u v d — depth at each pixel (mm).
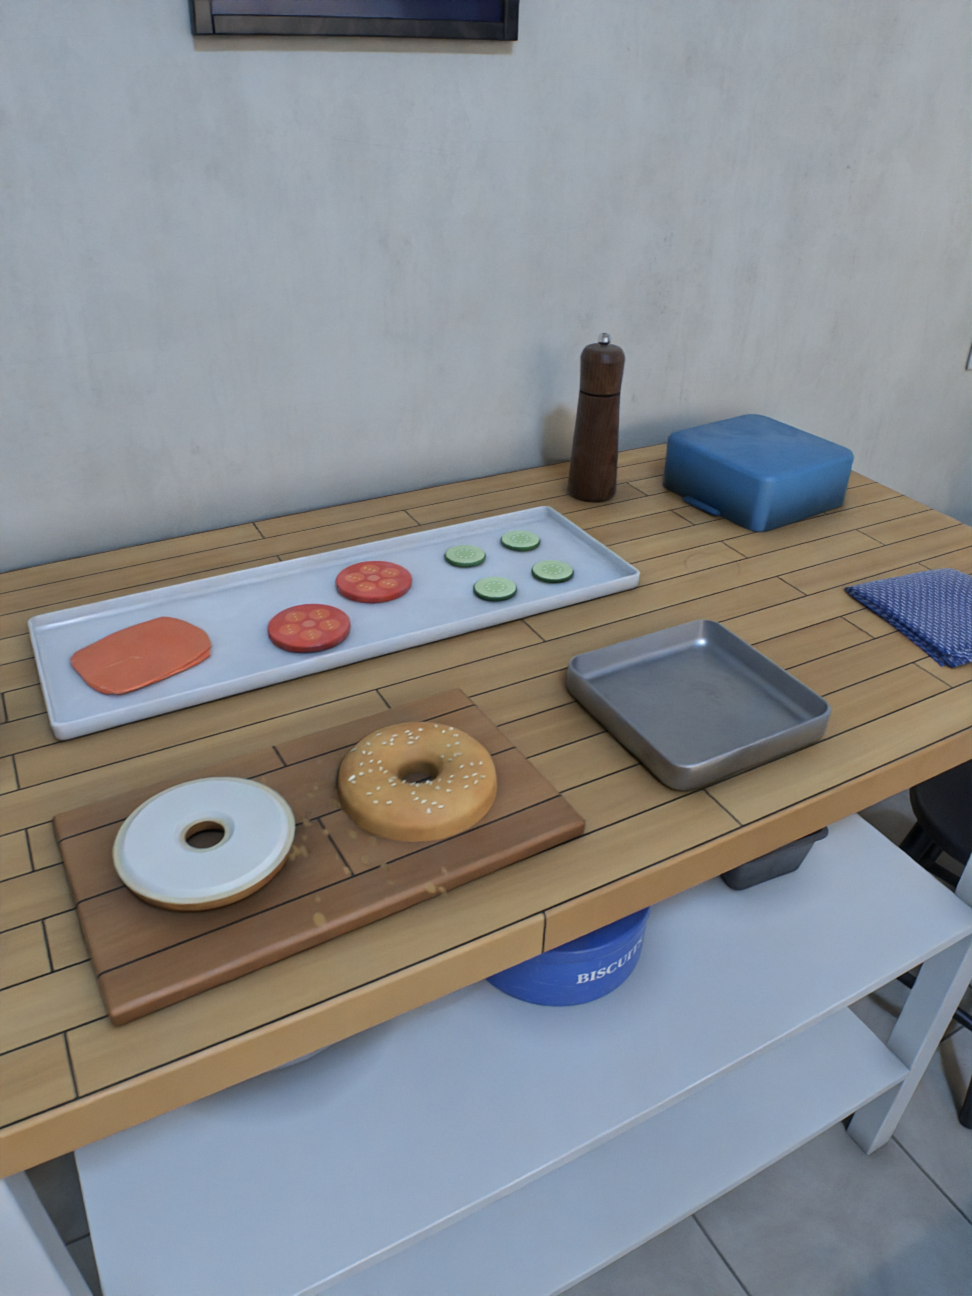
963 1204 1260
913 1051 1189
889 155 1183
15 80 717
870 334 1329
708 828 614
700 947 1000
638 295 1107
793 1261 1198
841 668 776
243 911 528
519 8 876
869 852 1124
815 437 1060
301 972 511
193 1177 778
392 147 887
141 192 803
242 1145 804
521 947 554
